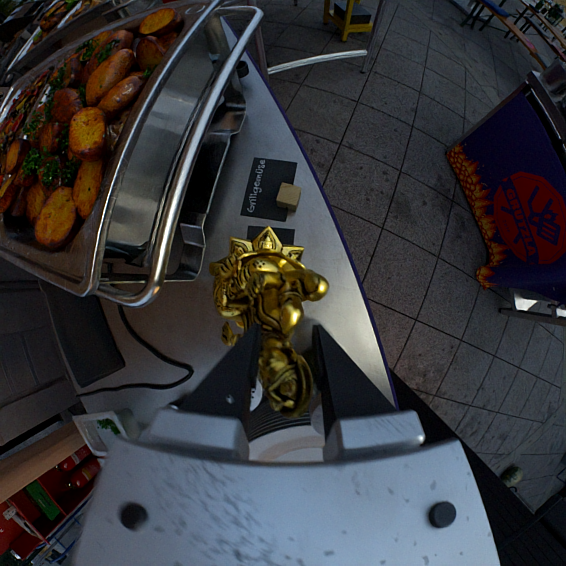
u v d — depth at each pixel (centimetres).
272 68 98.8
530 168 58.1
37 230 12.1
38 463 60.1
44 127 12.2
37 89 14.0
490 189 89.5
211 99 14.2
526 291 89.4
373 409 6.5
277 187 34.7
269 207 34.9
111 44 10.4
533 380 114.1
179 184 14.6
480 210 104.6
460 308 117.8
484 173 88.7
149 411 37.6
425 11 105.1
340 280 34.8
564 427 109.8
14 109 14.6
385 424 5.7
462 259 116.8
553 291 66.5
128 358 37.4
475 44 103.7
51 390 107.0
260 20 14.0
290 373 9.9
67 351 37.8
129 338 37.2
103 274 18.4
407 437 5.2
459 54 107.1
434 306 119.0
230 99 32.1
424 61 111.1
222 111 34.9
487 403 117.8
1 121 15.9
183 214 32.7
